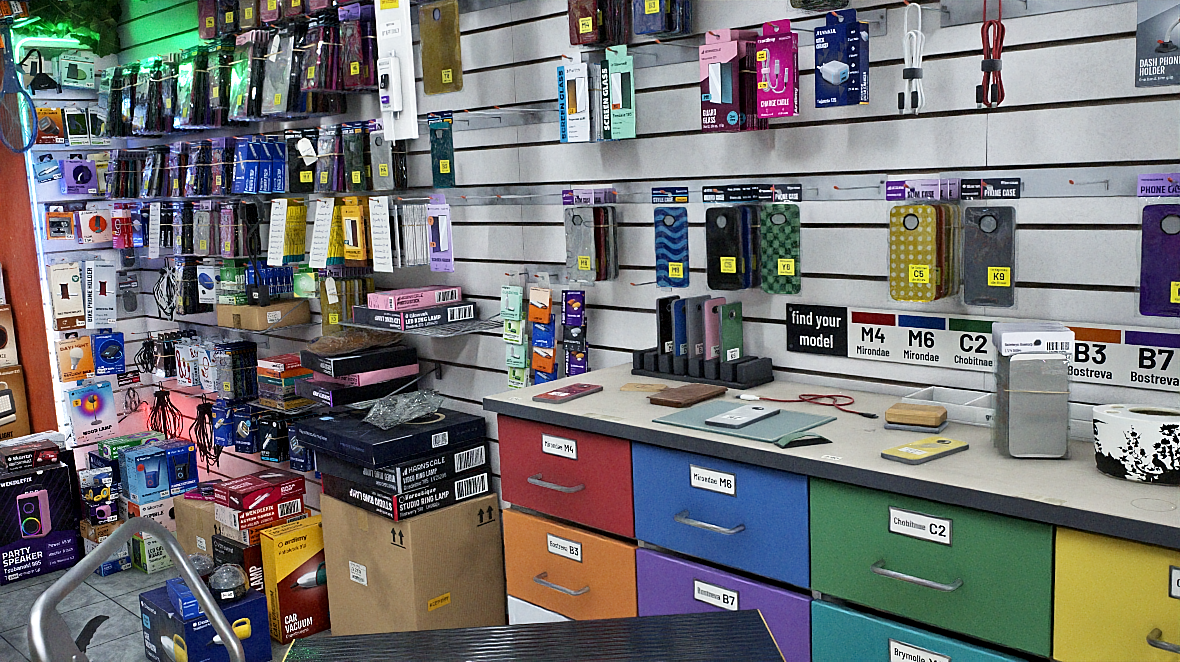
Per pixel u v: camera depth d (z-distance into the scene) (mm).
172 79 3545
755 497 1718
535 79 2591
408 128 2325
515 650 1507
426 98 2907
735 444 1714
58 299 4092
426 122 2917
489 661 1477
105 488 3640
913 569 1530
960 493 1443
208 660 2797
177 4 3882
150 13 4053
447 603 2794
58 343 4122
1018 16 1751
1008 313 1835
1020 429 1543
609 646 1504
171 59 3542
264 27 3188
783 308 2166
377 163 2766
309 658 1511
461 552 2818
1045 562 1390
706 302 2179
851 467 1561
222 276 3535
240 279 3501
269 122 3524
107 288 4221
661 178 2366
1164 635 1296
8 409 4407
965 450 1614
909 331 1965
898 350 1987
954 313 1905
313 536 3055
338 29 2897
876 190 1978
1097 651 1358
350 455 2735
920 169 1927
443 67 2519
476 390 2929
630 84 2199
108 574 3634
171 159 3638
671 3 2130
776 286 2006
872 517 1567
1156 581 1294
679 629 1549
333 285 3058
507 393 2187
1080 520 1333
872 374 2041
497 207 2759
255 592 2926
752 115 2048
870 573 1583
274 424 3445
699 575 1829
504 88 2676
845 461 1585
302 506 3153
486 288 2837
